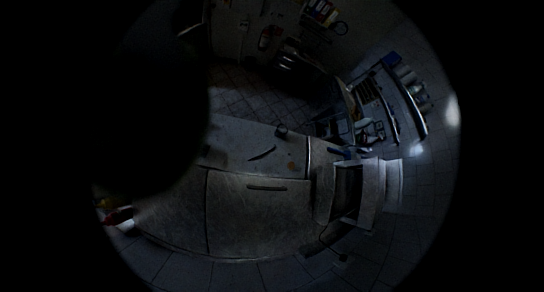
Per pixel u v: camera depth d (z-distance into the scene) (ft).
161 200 0.547
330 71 4.675
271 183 1.126
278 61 3.649
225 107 4.155
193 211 0.708
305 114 5.871
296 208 1.160
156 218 0.420
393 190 0.936
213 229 0.735
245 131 1.297
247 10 1.454
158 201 0.519
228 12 1.466
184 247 0.463
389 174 1.153
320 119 5.032
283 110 5.295
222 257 0.625
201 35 2.061
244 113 4.441
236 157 1.183
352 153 2.227
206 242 0.636
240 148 1.226
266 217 1.000
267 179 1.124
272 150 1.377
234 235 0.802
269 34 2.779
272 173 1.305
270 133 1.423
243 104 4.520
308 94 6.578
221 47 3.532
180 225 0.569
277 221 1.030
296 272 0.570
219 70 4.415
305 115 5.848
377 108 2.444
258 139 1.339
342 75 4.329
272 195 1.095
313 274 0.484
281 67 3.994
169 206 0.581
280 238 0.973
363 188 0.925
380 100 2.239
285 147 1.461
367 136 2.732
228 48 3.709
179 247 0.432
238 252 0.730
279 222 1.035
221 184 0.923
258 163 1.268
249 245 0.815
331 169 1.096
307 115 5.920
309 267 0.631
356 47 2.298
